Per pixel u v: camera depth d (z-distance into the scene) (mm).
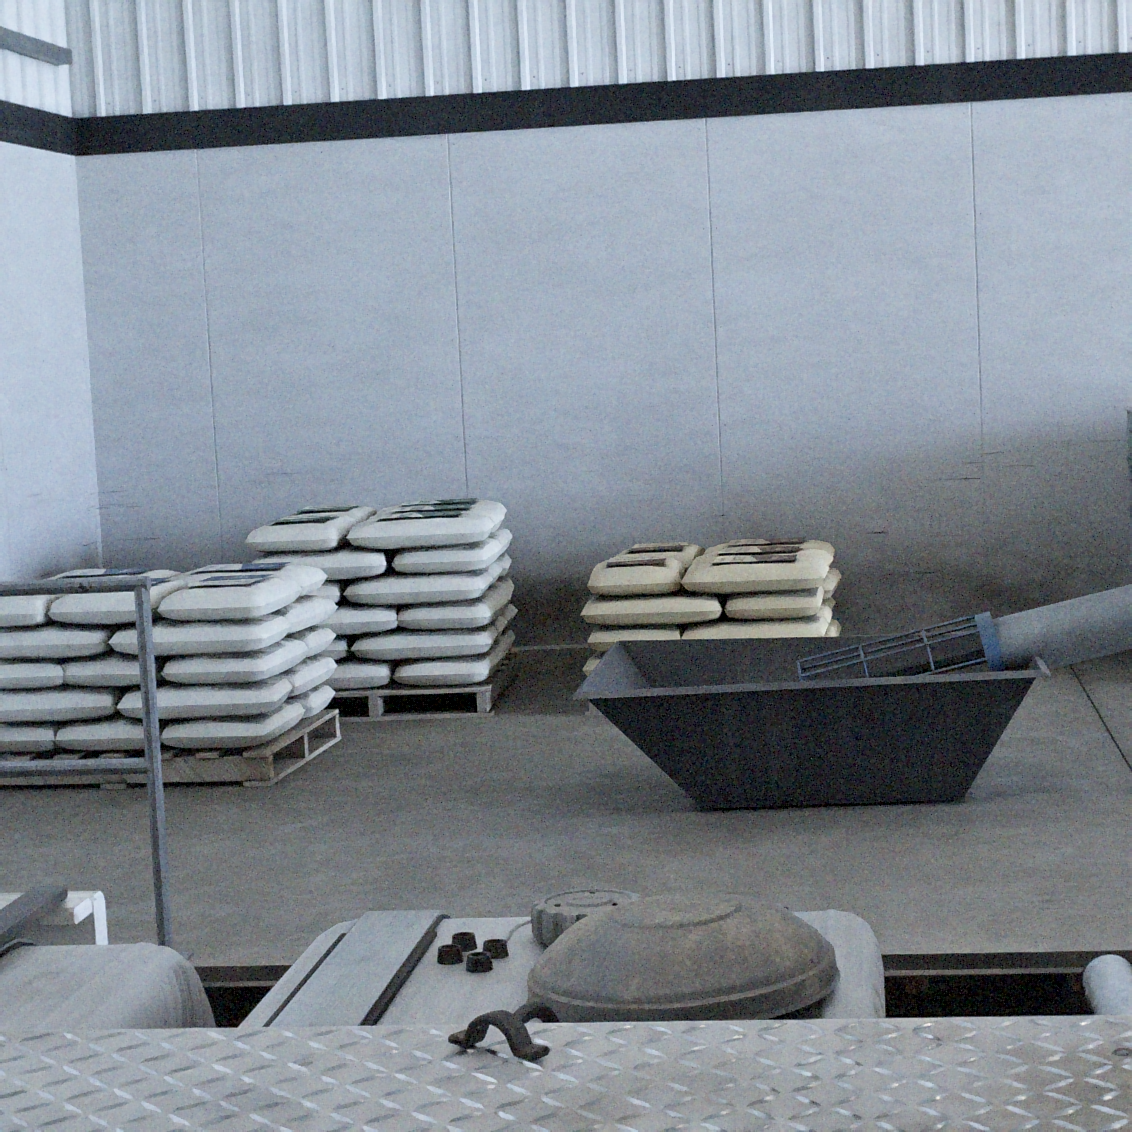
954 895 6713
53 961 2490
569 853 7500
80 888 7354
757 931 2149
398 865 7452
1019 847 7269
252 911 6942
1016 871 6962
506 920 2538
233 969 6345
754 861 7260
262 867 7521
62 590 6351
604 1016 2101
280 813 8373
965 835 7473
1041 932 6269
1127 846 7210
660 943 2131
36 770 6406
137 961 2480
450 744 9613
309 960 2418
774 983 2110
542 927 2416
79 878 7495
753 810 8017
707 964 2106
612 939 2158
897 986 6073
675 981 2095
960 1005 6058
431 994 2266
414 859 7526
